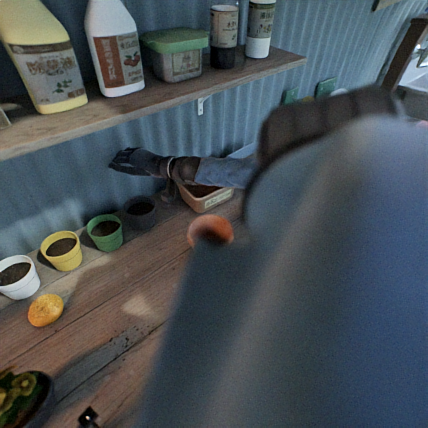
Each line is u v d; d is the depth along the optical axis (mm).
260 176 197
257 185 184
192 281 152
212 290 148
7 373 498
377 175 93
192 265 159
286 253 105
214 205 964
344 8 1182
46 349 645
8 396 479
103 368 619
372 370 51
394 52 1715
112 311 710
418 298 61
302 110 211
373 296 61
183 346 128
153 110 606
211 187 975
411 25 1570
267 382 57
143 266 804
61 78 530
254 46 804
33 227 821
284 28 1039
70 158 777
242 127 1169
